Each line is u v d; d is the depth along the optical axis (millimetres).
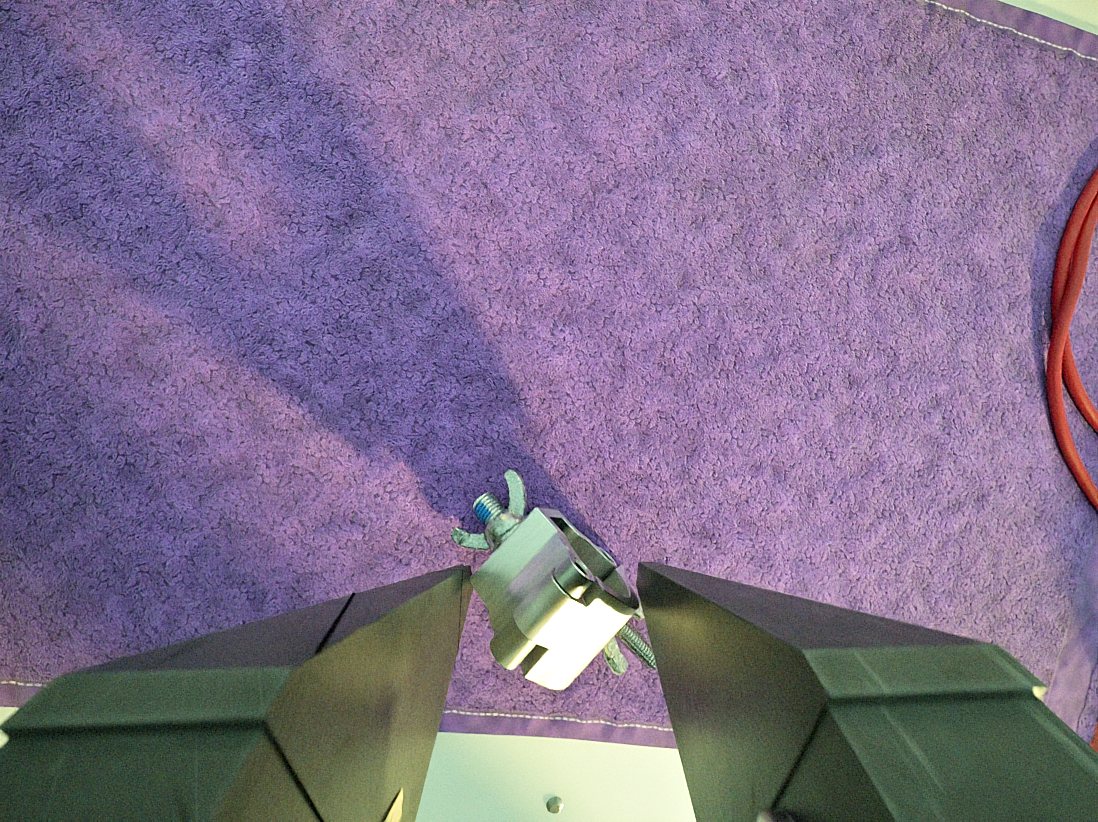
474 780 165
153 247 129
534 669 106
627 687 164
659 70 144
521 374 148
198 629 141
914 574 177
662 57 144
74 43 121
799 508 167
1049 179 168
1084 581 189
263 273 133
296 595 144
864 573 174
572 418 151
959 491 176
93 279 127
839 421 165
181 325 132
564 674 111
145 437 134
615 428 154
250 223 132
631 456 155
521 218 143
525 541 123
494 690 157
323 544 144
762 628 53
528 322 146
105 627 137
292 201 133
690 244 151
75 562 134
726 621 63
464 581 119
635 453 156
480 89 137
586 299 148
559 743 168
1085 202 166
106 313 129
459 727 157
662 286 151
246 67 128
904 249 162
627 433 154
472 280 142
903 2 153
